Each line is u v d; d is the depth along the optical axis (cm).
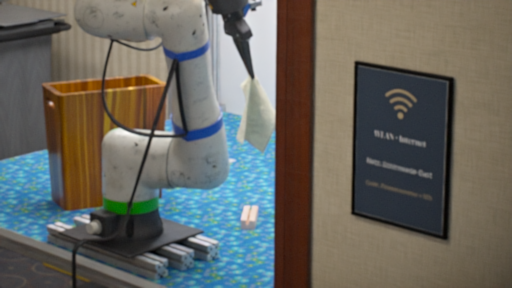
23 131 508.9
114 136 312.0
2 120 501.9
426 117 174.4
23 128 508.7
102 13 286.8
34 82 510.7
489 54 167.0
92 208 351.9
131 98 349.4
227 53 453.8
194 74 291.1
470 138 170.9
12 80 502.8
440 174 174.2
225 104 457.8
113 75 517.9
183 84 292.7
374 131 180.8
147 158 307.3
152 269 301.1
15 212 348.5
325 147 188.3
